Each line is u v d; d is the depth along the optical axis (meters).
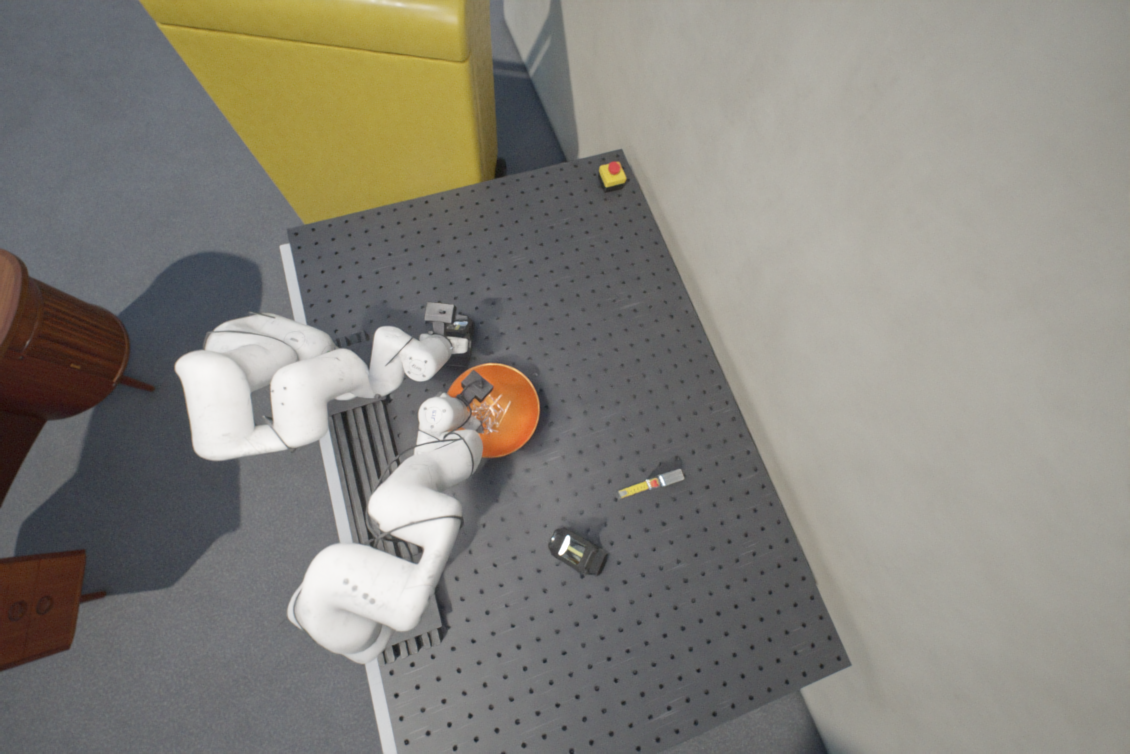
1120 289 0.623
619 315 1.475
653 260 1.526
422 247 1.499
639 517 1.295
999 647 0.972
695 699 1.179
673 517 1.301
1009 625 0.934
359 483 1.260
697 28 1.245
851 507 1.269
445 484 0.883
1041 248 0.690
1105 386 0.671
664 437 1.363
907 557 1.135
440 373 1.374
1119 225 0.605
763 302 1.348
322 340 1.029
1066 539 0.784
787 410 1.403
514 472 1.308
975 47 0.689
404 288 1.443
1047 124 0.640
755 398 1.549
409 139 1.528
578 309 1.460
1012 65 0.655
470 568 1.231
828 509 1.368
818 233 1.077
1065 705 0.877
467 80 1.305
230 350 0.857
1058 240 0.669
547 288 1.474
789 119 1.053
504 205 1.549
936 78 0.750
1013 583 0.898
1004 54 0.660
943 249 0.824
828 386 1.205
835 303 1.096
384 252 1.473
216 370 0.726
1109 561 0.735
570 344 1.426
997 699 1.018
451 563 1.232
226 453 0.757
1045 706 0.916
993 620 0.965
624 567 1.256
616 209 1.572
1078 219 0.641
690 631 1.222
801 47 0.965
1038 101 0.641
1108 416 0.678
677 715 1.167
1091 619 0.787
